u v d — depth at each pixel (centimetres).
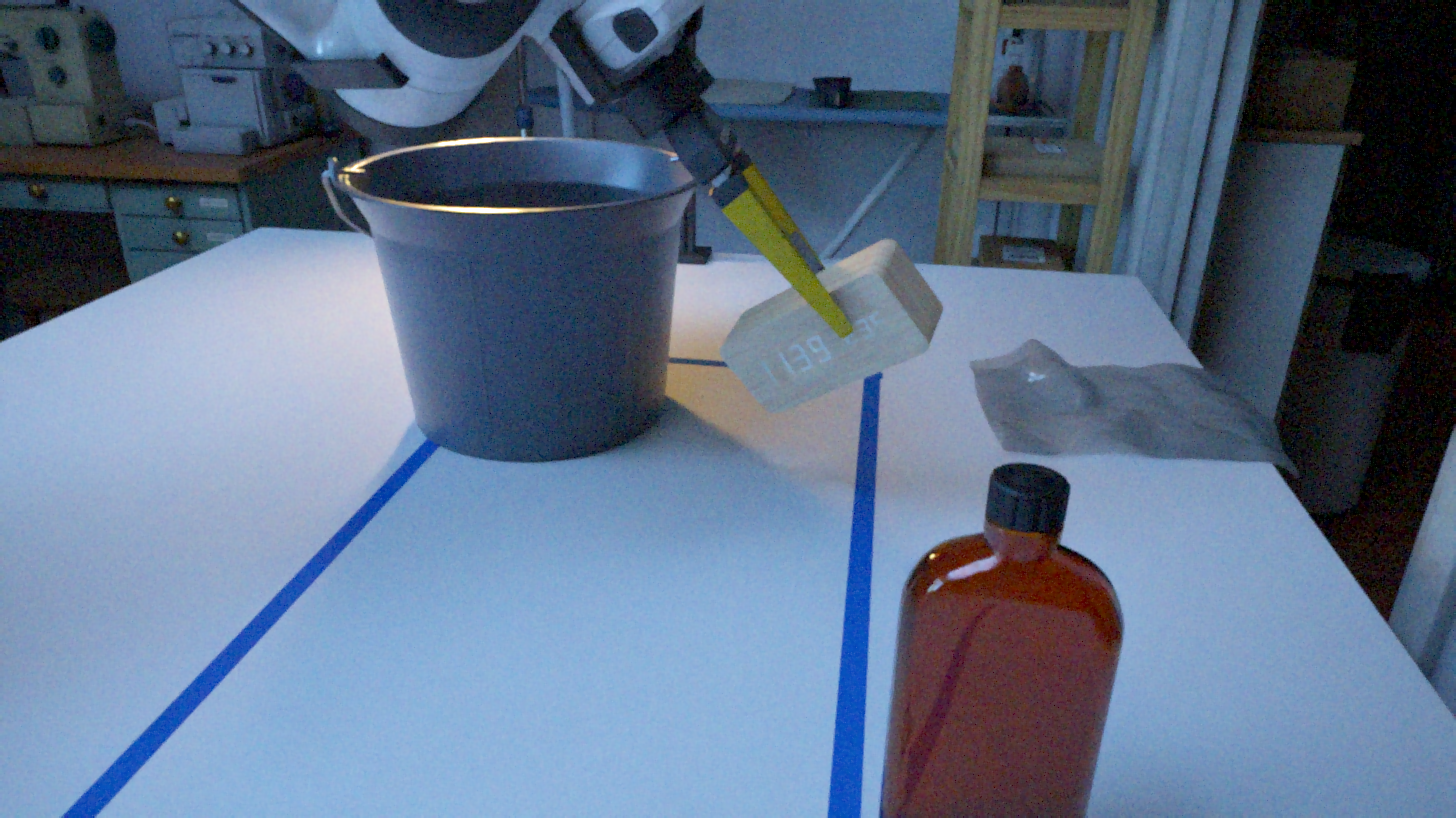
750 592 71.3
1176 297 175.1
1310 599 71.4
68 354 109.6
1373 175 439.7
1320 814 53.7
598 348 85.1
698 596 70.7
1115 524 80.4
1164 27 170.1
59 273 239.6
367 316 121.9
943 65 246.5
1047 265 186.2
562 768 55.9
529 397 85.1
